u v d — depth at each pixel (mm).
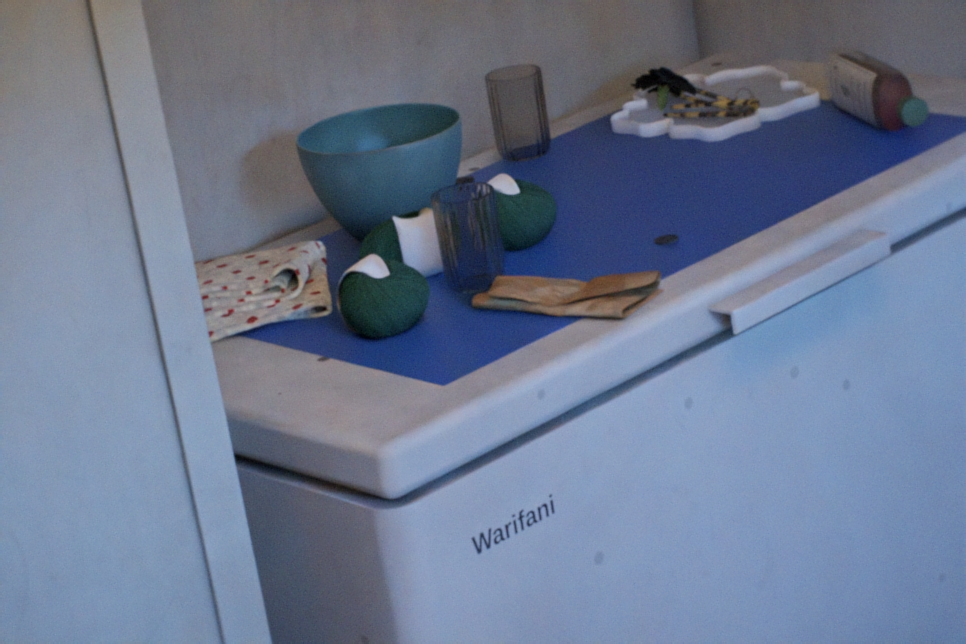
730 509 2894
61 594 2460
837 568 3027
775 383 2912
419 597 2620
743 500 2906
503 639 2698
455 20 3444
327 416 2648
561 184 3206
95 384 2452
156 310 2477
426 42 3417
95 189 2421
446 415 2609
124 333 2465
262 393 2731
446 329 2817
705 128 3267
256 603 2604
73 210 2409
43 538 2439
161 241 2470
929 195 3032
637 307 2787
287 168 3300
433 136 3027
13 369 2392
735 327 2800
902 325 3040
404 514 2591
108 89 2409
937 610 3158
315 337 2855
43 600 2448
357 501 2615
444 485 2619
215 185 3232
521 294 2818
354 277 2817
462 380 2681
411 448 2575
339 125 3168
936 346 3086
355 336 2840
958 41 3416
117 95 2415
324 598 2706
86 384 2445
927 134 3168
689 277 2851
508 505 2676
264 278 2958
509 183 3032
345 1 3322
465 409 2620
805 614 3001
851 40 3541
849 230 2950
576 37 3587
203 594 2568
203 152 3214
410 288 2814
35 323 2400
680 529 2846
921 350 3069
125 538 2499
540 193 3020
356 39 3342
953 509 3151
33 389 2409
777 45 3637
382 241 2949
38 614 2447
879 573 3077
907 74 3404
